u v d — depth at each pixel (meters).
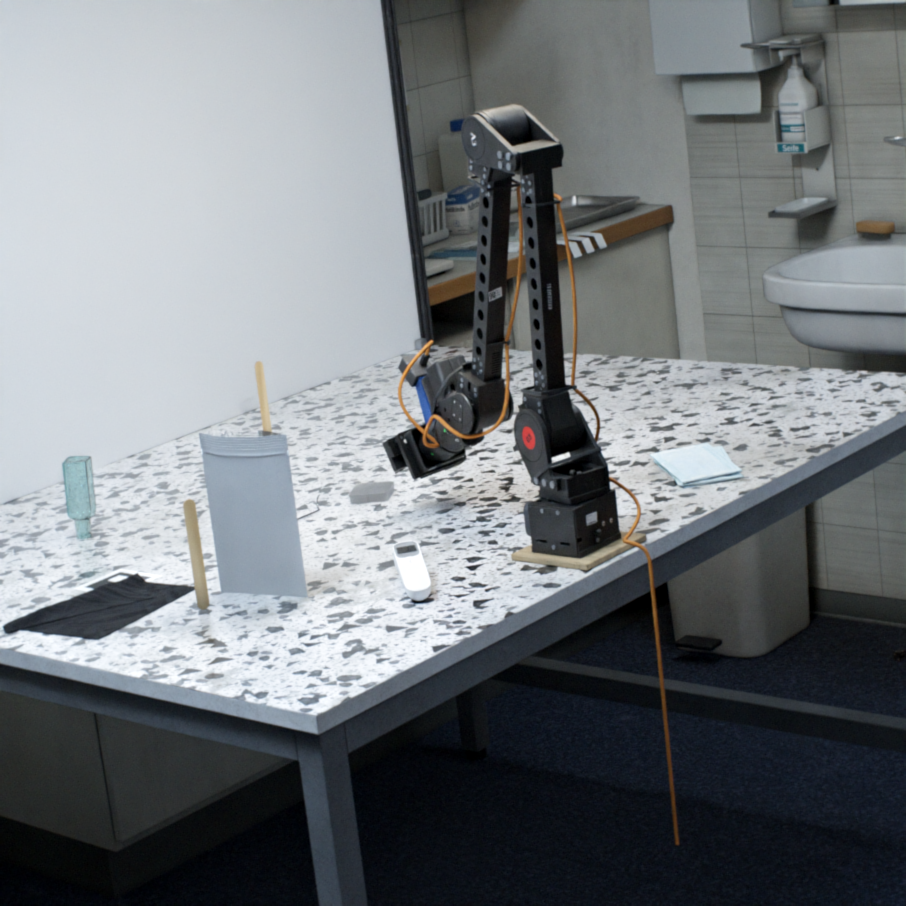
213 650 3.145
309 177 4.549
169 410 4.316
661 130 5.511
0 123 3.993
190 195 4.324
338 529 3.620
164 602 3.375
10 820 4.695
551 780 4.789
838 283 4.690
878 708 4.912
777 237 5.346
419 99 5.741
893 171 5.093
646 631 5.572
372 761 5.010
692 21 5.211
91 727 4.416
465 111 5.865
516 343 5.208
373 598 3.269
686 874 4.279
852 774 4.604
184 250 4.321
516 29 5.740
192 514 3.293
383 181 4.703
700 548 3.449
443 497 3.714
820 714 4.304
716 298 5.505
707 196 5.454
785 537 5.330
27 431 4.075
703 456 3.683
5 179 4.008
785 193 5.302
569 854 4.434
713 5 5.162
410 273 4.776
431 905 4.301
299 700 2.917
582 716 5.105
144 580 3.486
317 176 4.565
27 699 4.542
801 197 5.275
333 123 4.589
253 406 4.473
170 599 3.385
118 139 4.189
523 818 4.624
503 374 4.478
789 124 5.139
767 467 3.629
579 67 5.634
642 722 5.024
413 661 2.999
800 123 5.120
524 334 5.207
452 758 4.975
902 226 5.110
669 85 5.464
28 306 4.061
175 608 3.345
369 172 4.671
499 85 5.820
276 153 4.480
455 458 3.610
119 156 4.193
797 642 5.359
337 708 2.885
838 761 4.676
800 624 5.412
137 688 3.086
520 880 4.353
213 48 4.345
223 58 4.365
